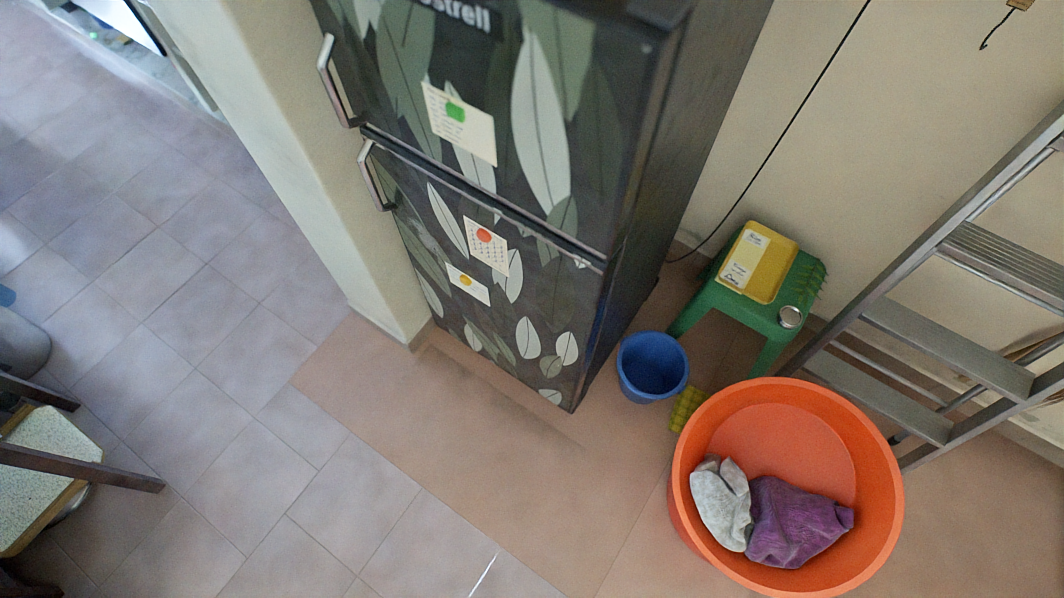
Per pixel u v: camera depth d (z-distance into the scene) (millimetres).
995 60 1020
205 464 1705
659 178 839
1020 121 1073
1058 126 926
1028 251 1132
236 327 1934
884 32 1096
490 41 605
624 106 563
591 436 1769
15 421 1588
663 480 1706
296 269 2050
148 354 1878
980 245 1142
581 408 1813
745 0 704
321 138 1003
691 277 2059
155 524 1619
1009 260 1126
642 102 546
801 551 1355
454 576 1569
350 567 1575
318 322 1947
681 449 1429
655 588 1561
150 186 2229
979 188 1066
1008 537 1637
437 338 1925
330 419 1781
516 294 1150
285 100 888
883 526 1260
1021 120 1071
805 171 1468
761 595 1556
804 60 1237
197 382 1833
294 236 2121
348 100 921
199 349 1890
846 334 1866
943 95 1120
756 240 1600
